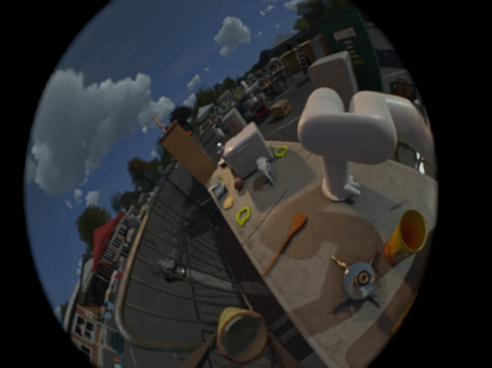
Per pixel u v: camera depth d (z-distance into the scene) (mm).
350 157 154
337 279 210
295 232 383
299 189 469
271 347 59
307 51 3777
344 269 210
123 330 164
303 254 321
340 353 85
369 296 123
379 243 164
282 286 306
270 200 553
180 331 1102
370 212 220
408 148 375
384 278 113
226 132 6052
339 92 902
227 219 693
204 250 1856
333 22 484
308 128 183
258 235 488
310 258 298
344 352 79
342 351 85
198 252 1930
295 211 429
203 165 1397
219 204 850
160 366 752
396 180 170
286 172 577
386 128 77
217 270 1438
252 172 776
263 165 567
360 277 134
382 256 143
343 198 302
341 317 146
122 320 188
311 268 280
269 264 373
